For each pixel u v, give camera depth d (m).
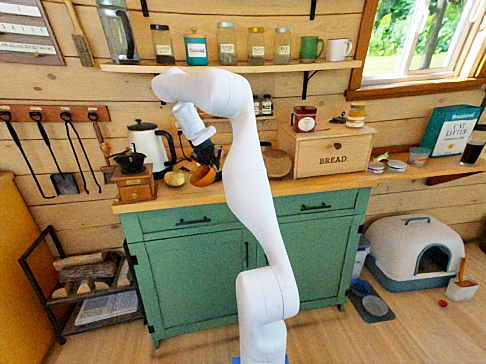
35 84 1.201
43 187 1.399
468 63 1.600
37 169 1.356
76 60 1.186
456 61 1.630
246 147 0.527
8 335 1.261
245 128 0.559
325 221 1.269
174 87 0.708
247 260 1.241
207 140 0.928
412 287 1.771
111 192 1.474
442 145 1.584
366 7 1.294
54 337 1.562
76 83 1.221
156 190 1.085
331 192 1.195
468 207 2.071
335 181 1.172
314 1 1.237
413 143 1.715
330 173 1.222
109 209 1.518
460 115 1.520
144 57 1.219
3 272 1.246
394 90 1.483
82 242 1.581
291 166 1.198
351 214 1.280
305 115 1.111
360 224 1.321
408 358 1.437
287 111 1.454
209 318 1.431
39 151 1.320
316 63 1.182
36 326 1.426
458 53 1.610
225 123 1.417
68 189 1.384
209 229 1.158
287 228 1.243
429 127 1.599
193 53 1.081
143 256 1.154
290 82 1.388
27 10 1.088
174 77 0.715
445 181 1.746
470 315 1.667
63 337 1.518
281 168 1.131
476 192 2.013
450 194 1.978
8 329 1.261
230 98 0.552
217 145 1.448
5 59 1.140
